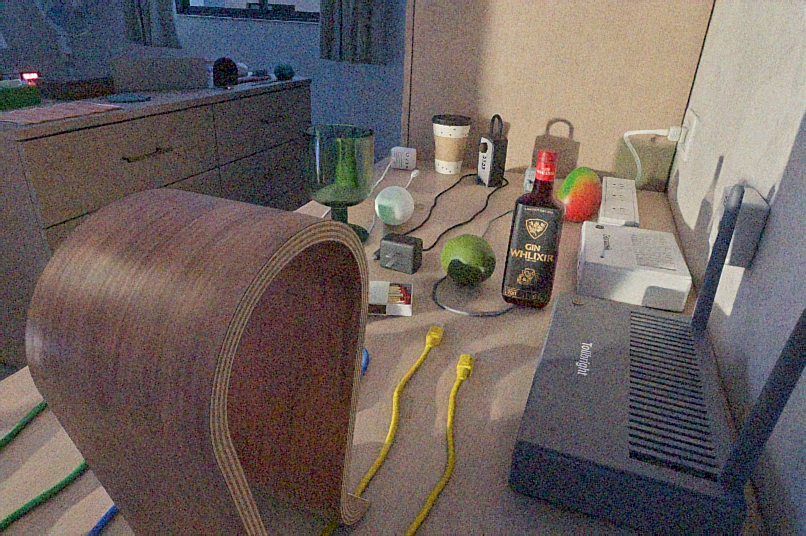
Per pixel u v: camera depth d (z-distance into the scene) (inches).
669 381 16.56
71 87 61.92
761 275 18.21
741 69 26.40
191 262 7.48
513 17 41.57
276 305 11.51
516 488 14.52
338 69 129.14
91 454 9.02
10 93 55.90
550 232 22.42
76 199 54.74
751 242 19.08
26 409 16.80
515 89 43.61
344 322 10.98
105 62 151.24
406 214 31.55
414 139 48.16
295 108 90.94
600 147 43.19
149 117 61.70
